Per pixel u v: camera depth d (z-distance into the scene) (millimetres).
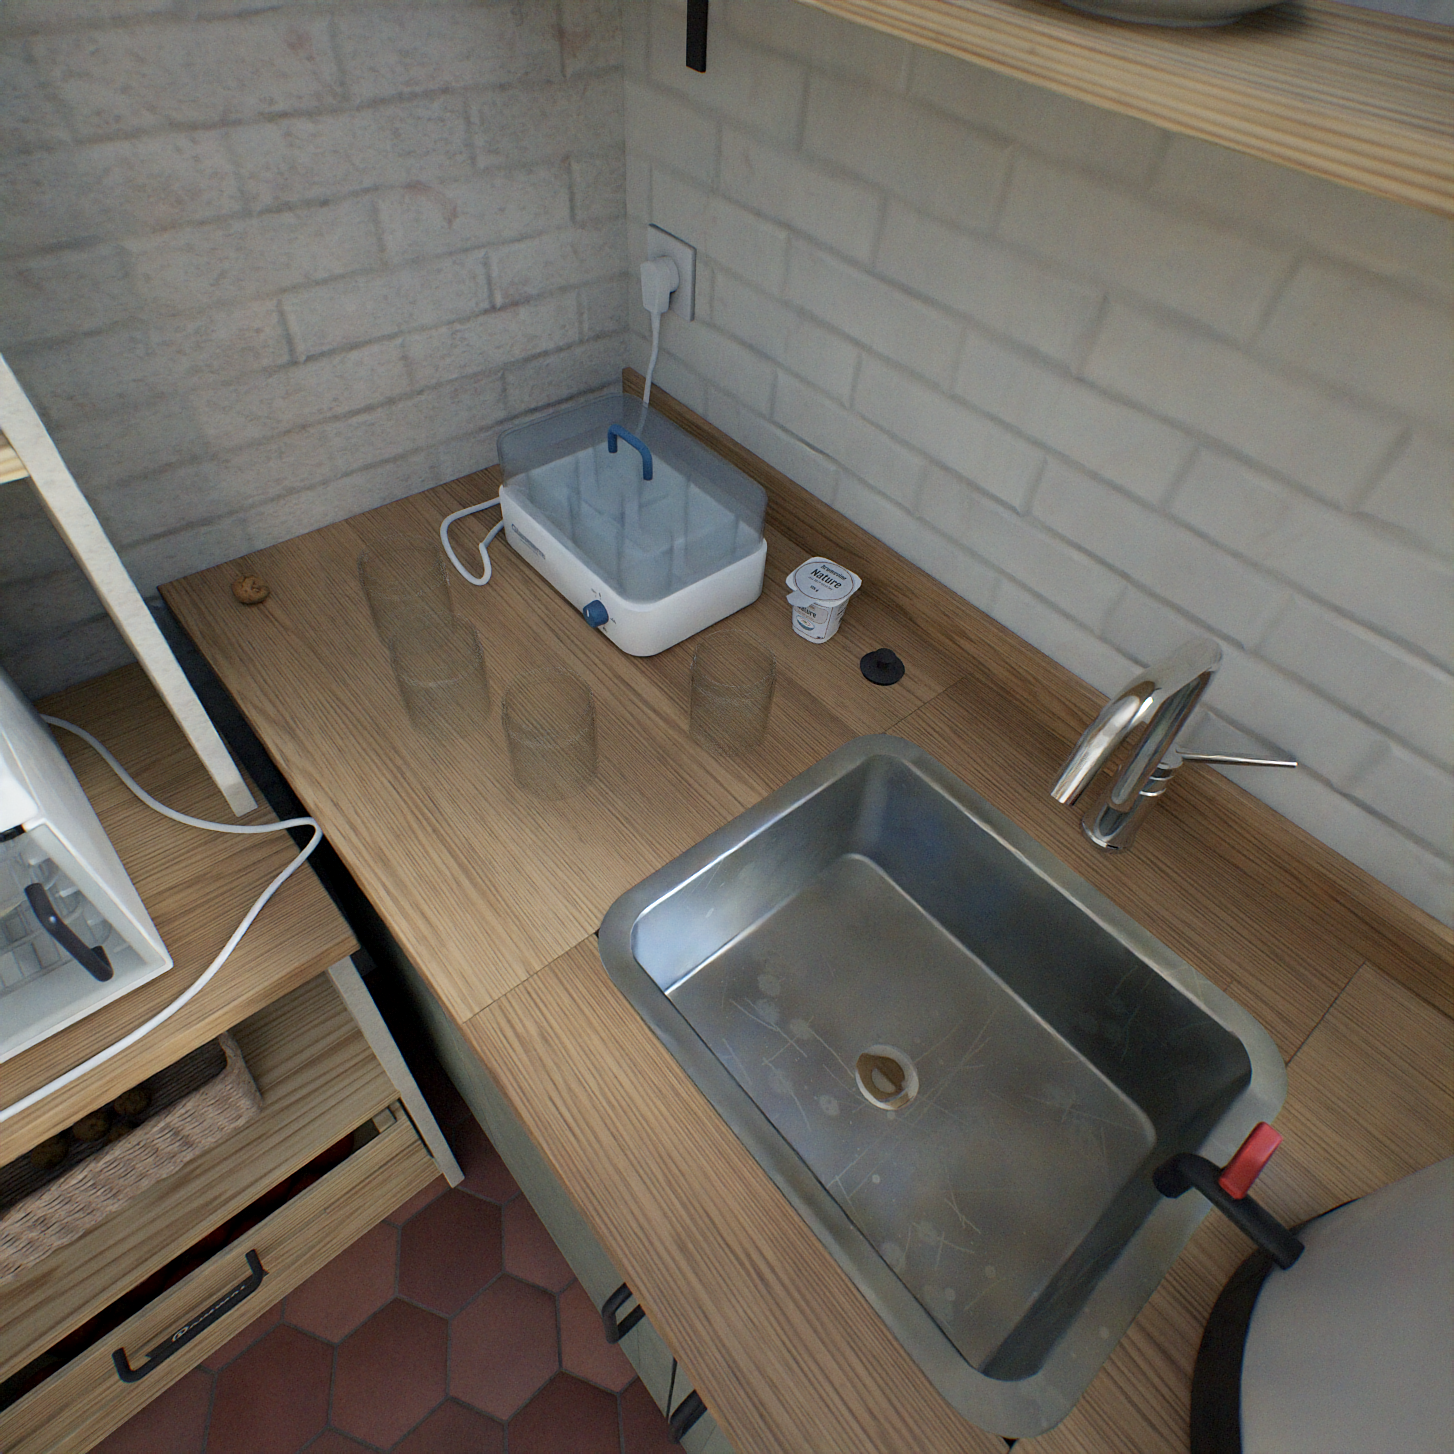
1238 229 608
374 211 891
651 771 850
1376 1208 491
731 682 934
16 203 723
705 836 806
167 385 863
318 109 813
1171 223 636
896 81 742
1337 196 562
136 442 875
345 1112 1086
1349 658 680
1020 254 728
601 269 1096
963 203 745
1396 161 371
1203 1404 539
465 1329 1306
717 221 966
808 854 935
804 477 1047
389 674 908
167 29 720
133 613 692
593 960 721
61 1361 1135
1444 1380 376
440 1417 1242
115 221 767
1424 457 589
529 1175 1093
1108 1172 813
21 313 764
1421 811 693
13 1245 917
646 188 1028
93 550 647
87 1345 1164
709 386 1103
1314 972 760
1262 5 444
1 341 766
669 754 865
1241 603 722
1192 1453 536
